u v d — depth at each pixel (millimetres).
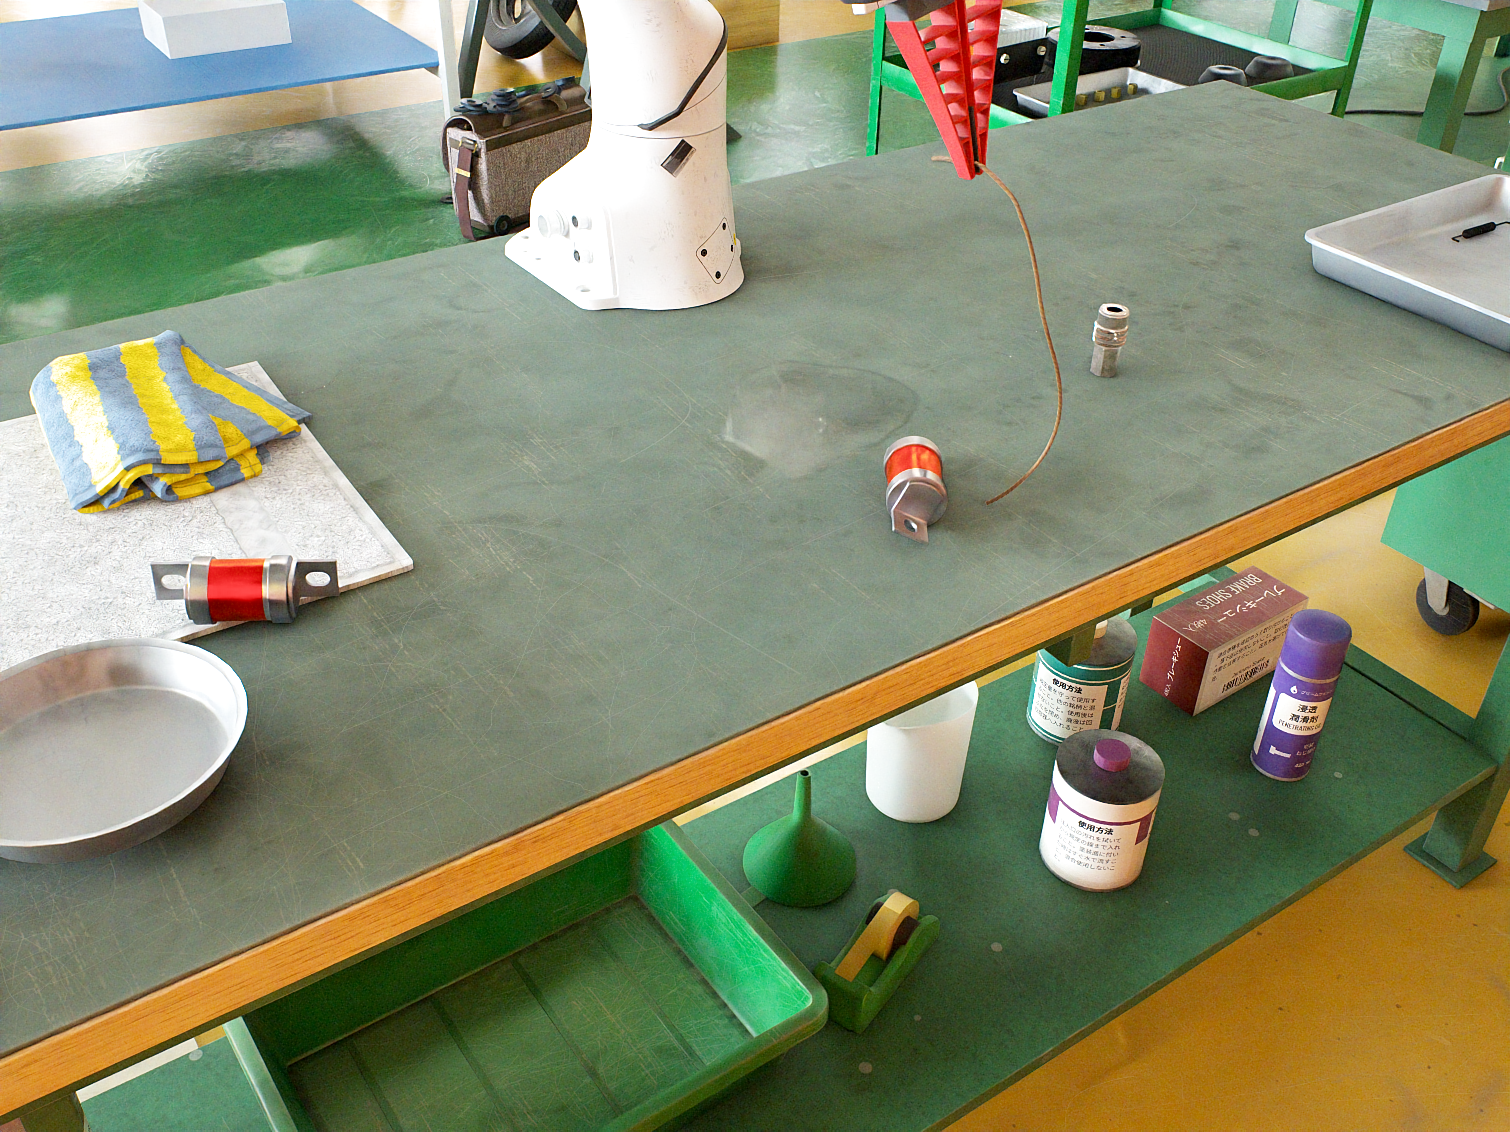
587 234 1202
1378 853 1805
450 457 996
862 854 1524
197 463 935
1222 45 3055
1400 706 1746
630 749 754
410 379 1089
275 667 803
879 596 871
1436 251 1341
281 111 4130
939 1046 1327
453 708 777
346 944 673
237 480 951
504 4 4643
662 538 918
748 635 837
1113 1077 1526
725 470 989
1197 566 956
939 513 927
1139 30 3142
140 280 3143
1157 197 1448
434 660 811
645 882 1452
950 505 959
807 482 979
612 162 1157
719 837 1540
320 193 3599
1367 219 1322
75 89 3511
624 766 743
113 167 3718
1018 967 1405
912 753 1500
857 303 1221
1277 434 1049
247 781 727
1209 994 1618
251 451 967
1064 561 907
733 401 1072
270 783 727
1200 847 1544
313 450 991
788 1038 1216
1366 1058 1553
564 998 1358
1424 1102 1509
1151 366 1135
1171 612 1726
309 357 1115
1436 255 1333
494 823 707
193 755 723
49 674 747
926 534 917
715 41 1115
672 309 1203
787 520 939
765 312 1202
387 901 675
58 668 749
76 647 754
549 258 1261
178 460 925
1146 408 1077
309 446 995
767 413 1058
